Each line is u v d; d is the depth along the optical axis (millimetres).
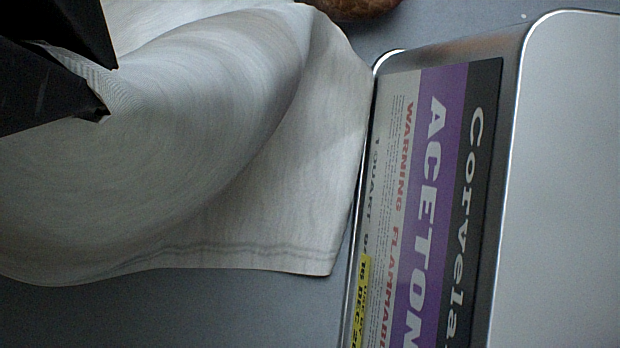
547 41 271
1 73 136
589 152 273
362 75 418
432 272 326
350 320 427
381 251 390
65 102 152
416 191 353
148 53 206
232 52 242
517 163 271
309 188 432
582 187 273
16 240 311
